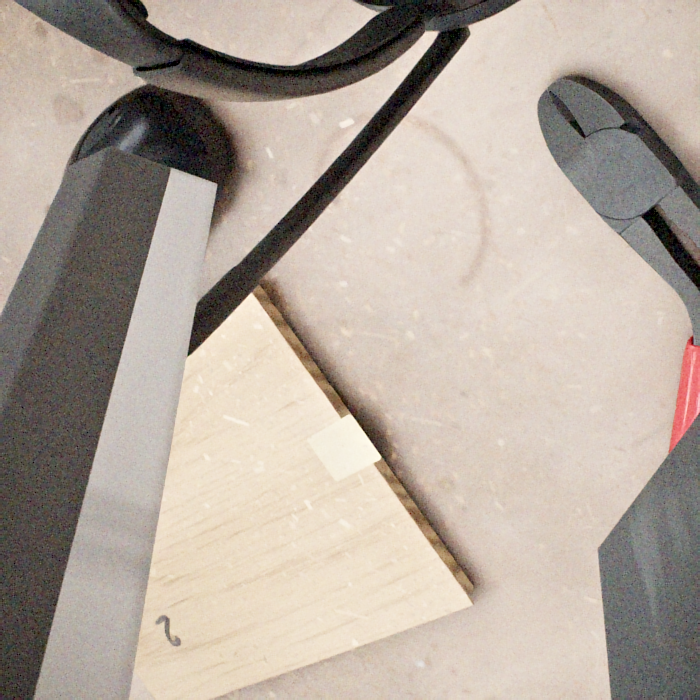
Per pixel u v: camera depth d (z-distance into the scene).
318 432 0.508
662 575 0.083
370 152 0.268
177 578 0.608
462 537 0.505
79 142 0.487
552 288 0.429
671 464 0.087
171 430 0.053
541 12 0.387
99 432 0.051
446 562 0.507
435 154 0.432
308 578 0.553
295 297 0.498
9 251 0.587
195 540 0.587
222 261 0.511
